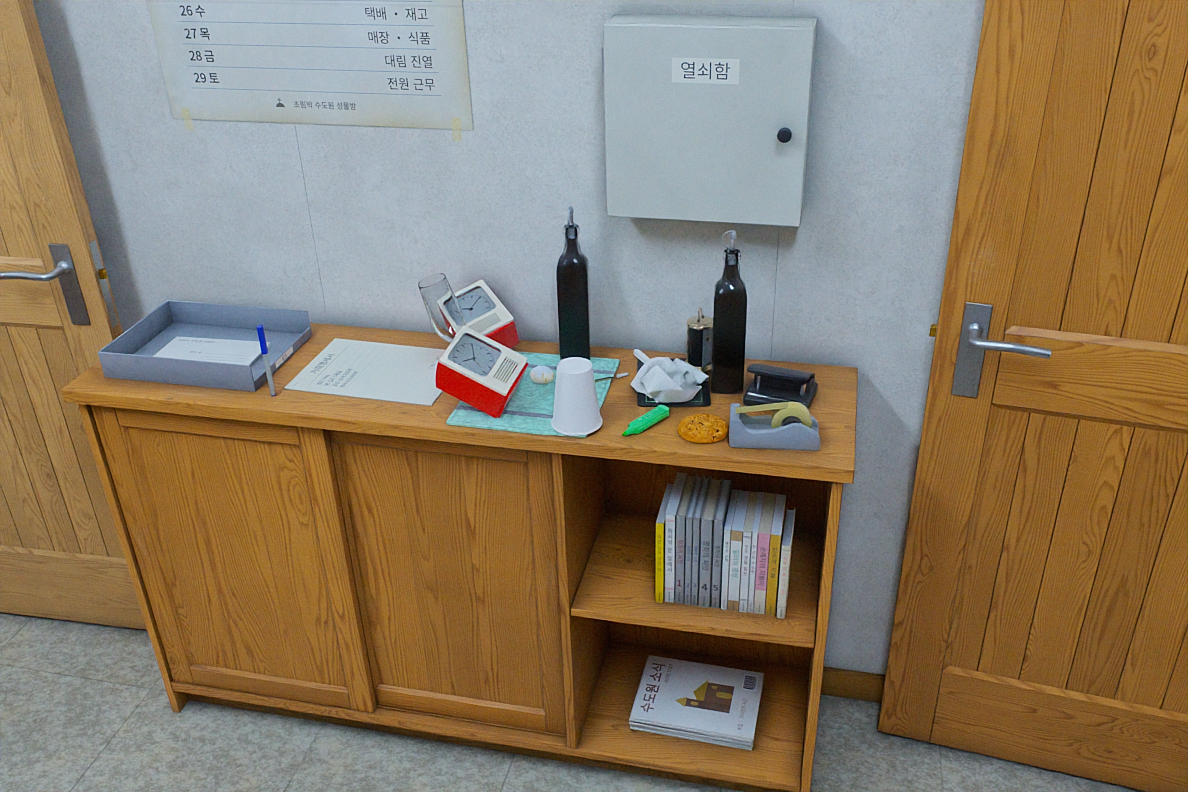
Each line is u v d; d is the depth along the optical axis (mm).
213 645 2346
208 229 2220
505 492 1984
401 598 2180
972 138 1694
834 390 1955
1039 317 1805
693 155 1823
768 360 2061
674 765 2188
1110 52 1581
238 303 2296
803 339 2044
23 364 2353
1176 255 1687
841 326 2013
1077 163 1669
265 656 2326
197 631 2335
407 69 1952
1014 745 2252
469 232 2089
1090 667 2107
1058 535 1991
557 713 2231
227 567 2215
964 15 1704
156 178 2188
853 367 2028
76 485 2505
